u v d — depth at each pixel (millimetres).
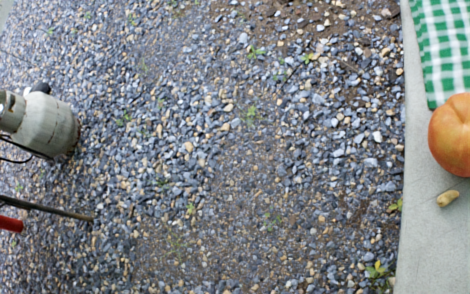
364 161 1235
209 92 1664
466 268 368
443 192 408
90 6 2432
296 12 1535
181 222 1551
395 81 1242
